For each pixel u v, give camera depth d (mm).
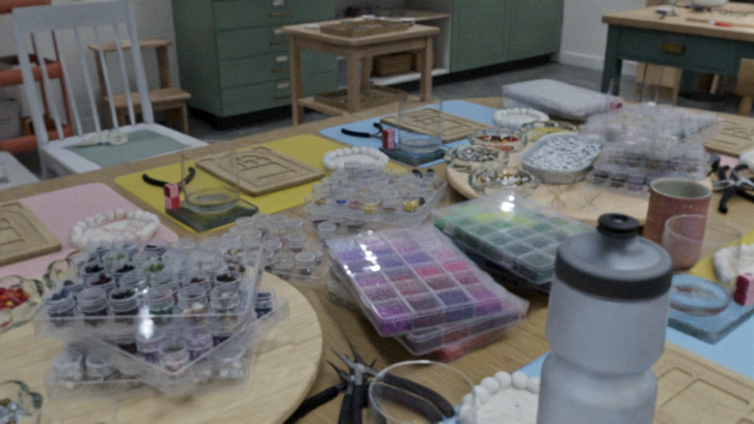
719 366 691
